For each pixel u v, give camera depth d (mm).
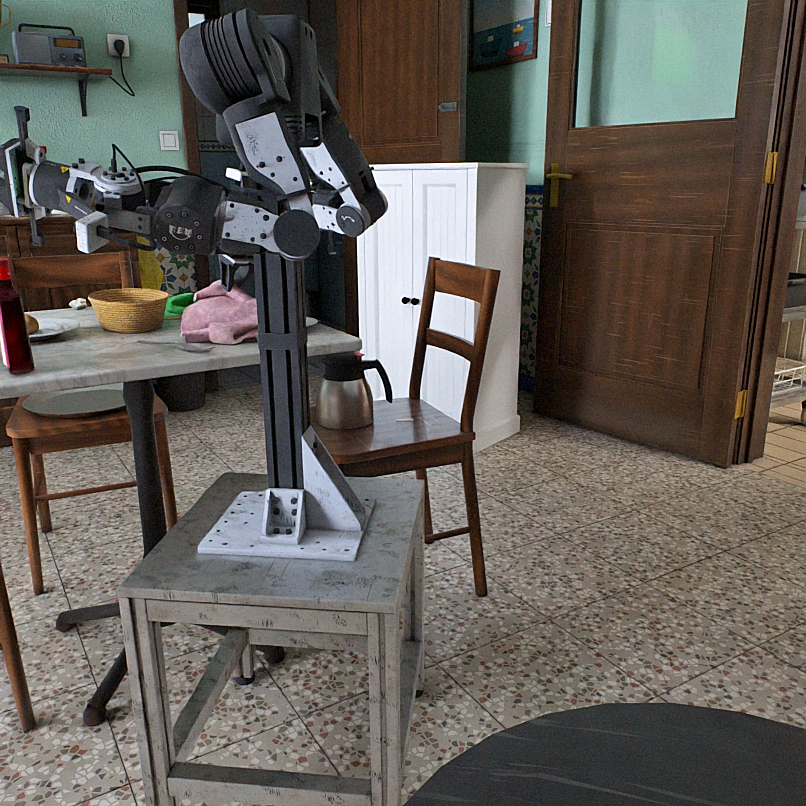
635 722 400
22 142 892
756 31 2384
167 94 3370
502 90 3580
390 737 1100
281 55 962
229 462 2863
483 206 2708
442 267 1959
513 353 3057
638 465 2796
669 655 1691
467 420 1783
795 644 1726
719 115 2635
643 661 1671
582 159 2951
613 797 347
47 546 2221
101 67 3210
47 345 1396
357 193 1248
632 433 3025
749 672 1631
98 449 3014
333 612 1053
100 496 2567
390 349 3105
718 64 2608
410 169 2817
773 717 1496
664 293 2805
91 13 3143
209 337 1391
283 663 1676
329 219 1301
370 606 1041
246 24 869
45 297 2954
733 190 2535
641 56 2875
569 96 2940
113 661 1688
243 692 1583
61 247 2941
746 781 355
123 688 1598
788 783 354
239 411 3488
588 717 406
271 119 909
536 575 2034
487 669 1649
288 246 921
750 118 2449
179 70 3358
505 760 374
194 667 1665
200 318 1438
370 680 1076
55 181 896
